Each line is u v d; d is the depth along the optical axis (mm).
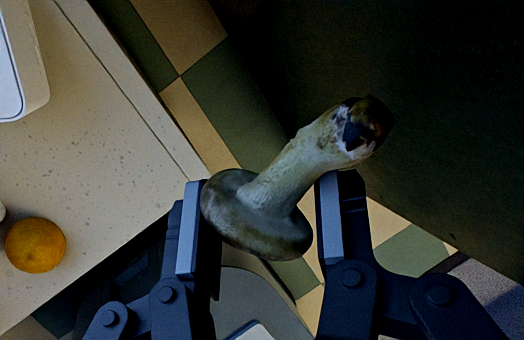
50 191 397
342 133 107
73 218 410
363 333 103
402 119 427
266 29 629
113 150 389
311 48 520
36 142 379
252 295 777
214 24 862
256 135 959
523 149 306
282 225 135
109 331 130
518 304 1238
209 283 141
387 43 366
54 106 369
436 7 293
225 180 138
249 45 772
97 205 408
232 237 130
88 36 352
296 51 573
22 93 281
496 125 312
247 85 915
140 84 370
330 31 447
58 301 1063
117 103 374
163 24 851
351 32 409
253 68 856
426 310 101
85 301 982
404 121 426
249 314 792
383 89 423
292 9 499
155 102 377
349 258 119
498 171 344
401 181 533
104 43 355
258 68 819
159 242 951
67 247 421
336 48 459
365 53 410
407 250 1130
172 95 904
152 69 880
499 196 366
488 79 292
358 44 411
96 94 369
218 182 136
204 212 134
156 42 862
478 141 341
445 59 315
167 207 417
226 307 780
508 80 279
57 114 372
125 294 917
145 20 844
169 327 123
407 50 348
